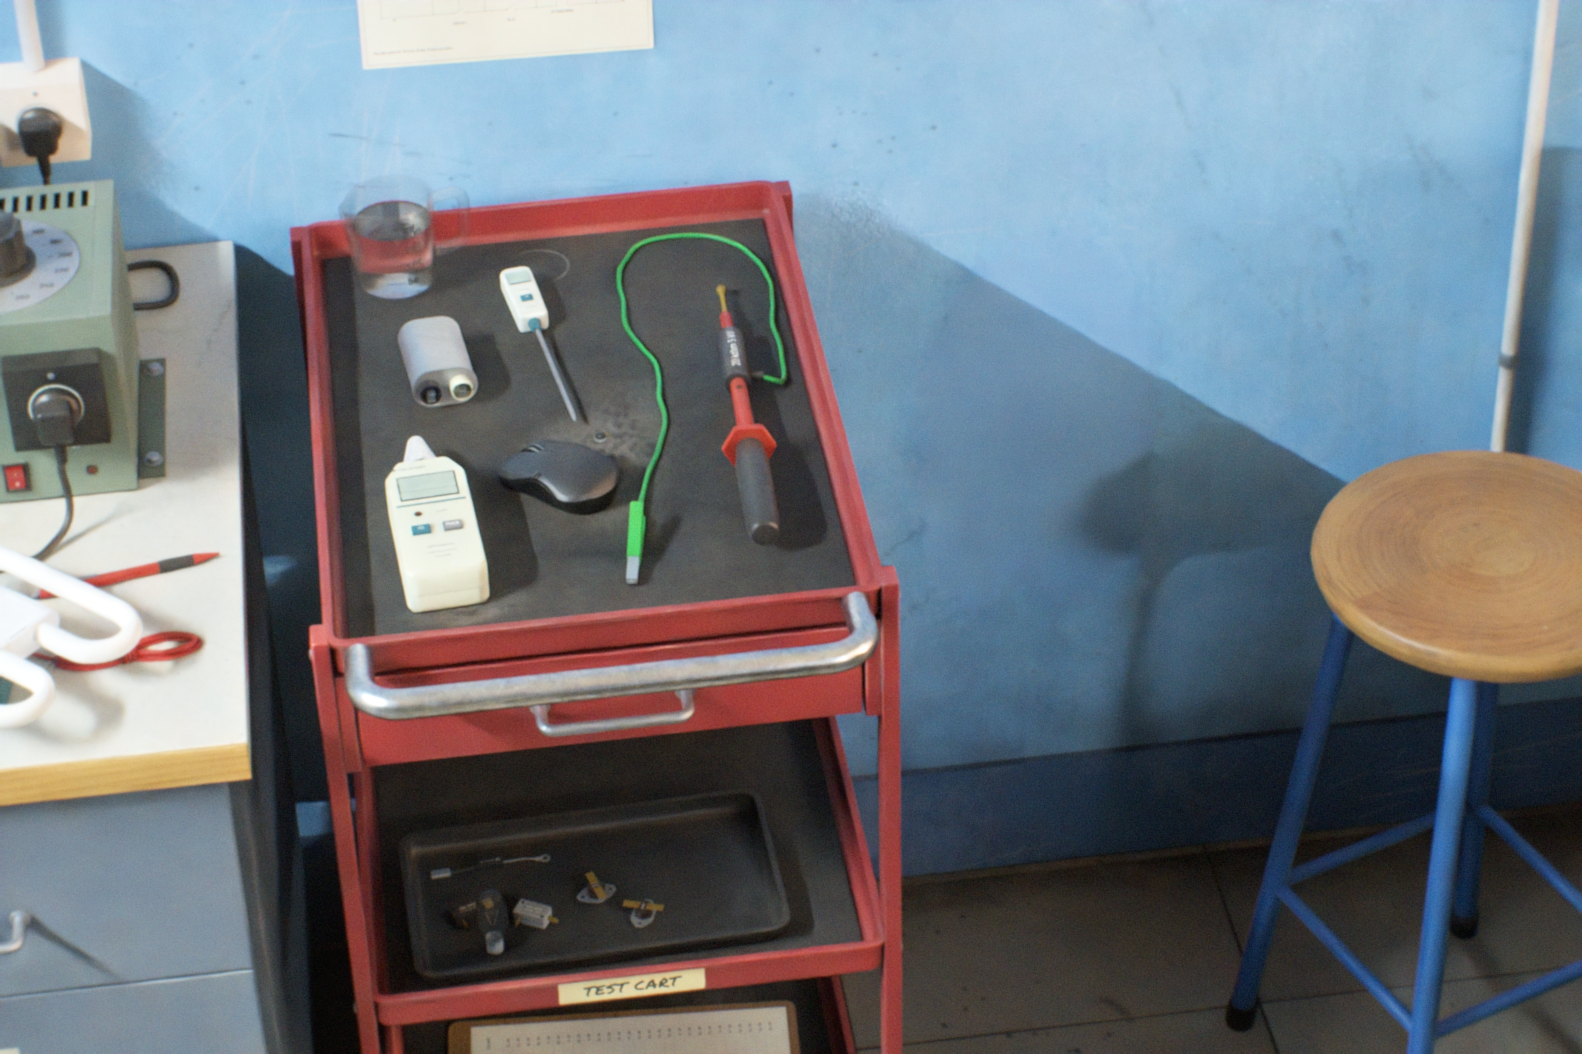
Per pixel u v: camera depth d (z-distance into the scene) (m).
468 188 3.152
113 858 2.649
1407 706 3.643
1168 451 3.419
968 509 3.426
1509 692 3.651
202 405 2.938
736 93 3.134
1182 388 3.379
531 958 2.878
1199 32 3.162
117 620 2.644
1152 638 3.547
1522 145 3.275
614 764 3.101
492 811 3.056
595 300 3.046
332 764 2.694
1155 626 3.539
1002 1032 3.501
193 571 2.755
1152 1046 3.477
